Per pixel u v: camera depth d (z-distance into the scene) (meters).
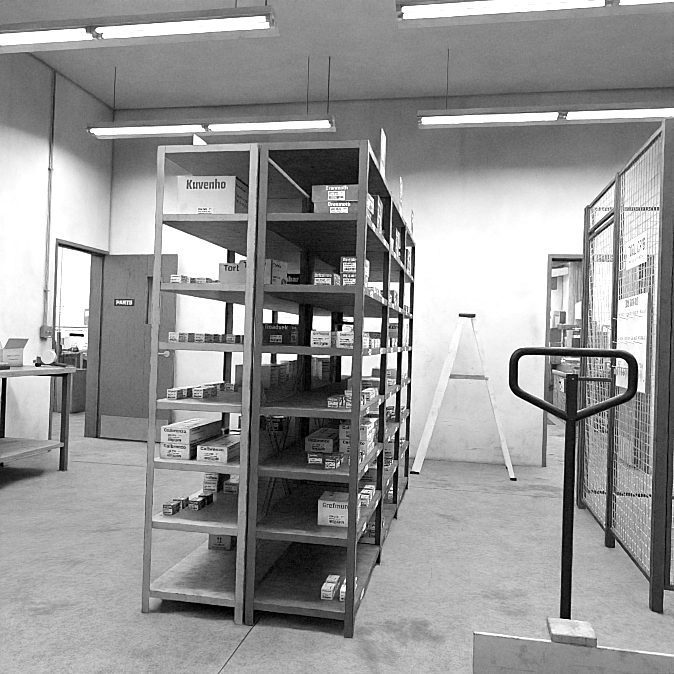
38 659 2.385
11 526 3.984
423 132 6.810
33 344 6.222
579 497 4.881
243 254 3.877
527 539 4.059
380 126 6.900
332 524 2.824
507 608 2.984
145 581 2.813
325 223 2.754
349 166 2.955
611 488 3.935
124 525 4.080
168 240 7.351
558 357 11.773
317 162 2.905
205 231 3.067
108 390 7.356
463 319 6.024
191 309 7.283
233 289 2.760
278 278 3.306
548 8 3.725
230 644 2.549
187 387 3.072
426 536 4.054
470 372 6.676
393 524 4.296
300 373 3.638
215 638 2.595
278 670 2.361
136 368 7.260
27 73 6.023
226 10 4.012
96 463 5.980
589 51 5.639
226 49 5.830
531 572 3.469
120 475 5.509
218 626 2.703
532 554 3.770
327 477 2.667
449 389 6.714
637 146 6.398
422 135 6.812
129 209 7.451
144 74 6.451
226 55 5.954
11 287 5.896
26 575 3.197
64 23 4.229
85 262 12.193
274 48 5.779
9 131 5.810
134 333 7.276
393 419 4.575
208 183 2.939
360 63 6.034
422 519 4.441
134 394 7.261
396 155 6.862
